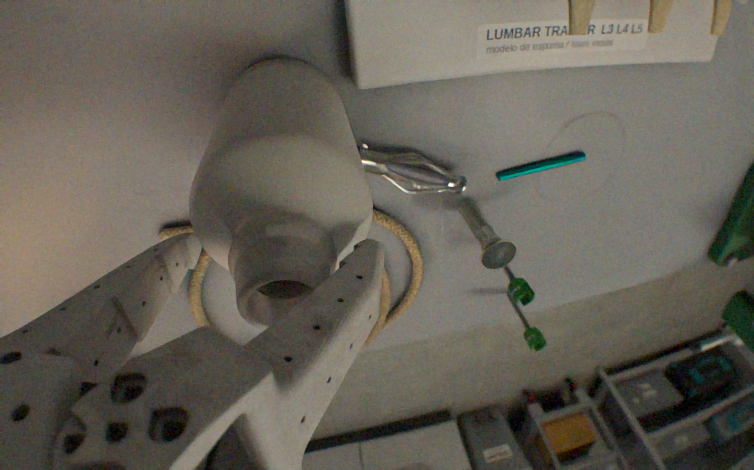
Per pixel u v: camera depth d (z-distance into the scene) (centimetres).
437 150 22.3
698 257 34.7
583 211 27.6
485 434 242.4
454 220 25.9
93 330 8.2
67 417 5.2
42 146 17.7
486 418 250.9
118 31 15.5
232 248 10.1
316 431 235.2
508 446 233.9
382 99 19.8
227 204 10.7
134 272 9.9
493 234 21.9
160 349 5.8
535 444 263.4
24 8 13.8
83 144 18.2
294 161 10.8
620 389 246.6
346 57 18.2
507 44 17.8
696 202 29.6
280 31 17.0
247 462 6.4
